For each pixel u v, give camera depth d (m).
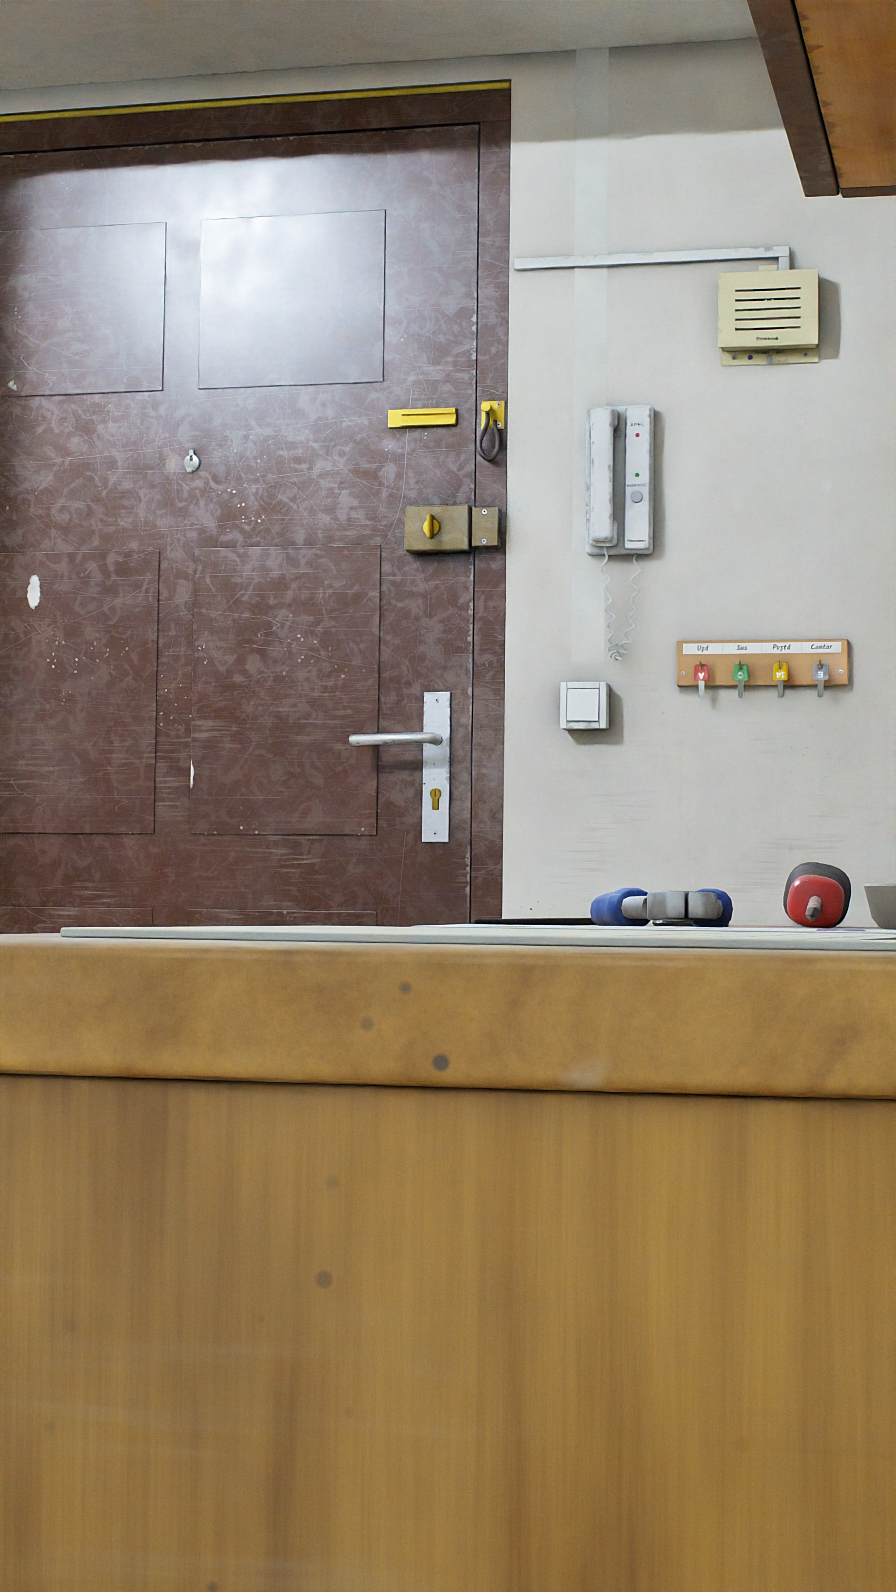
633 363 3.787
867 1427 0.419
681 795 3.735
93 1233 0.453
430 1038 0.435
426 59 3.885
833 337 3.719
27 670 3.988
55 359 4.006
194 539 3.938
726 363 3.749
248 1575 0.443
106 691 3.955
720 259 3.755
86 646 3.967
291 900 3.870
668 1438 0.427
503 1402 0.434
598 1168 0.432
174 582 3.942
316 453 3.899
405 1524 0.437
